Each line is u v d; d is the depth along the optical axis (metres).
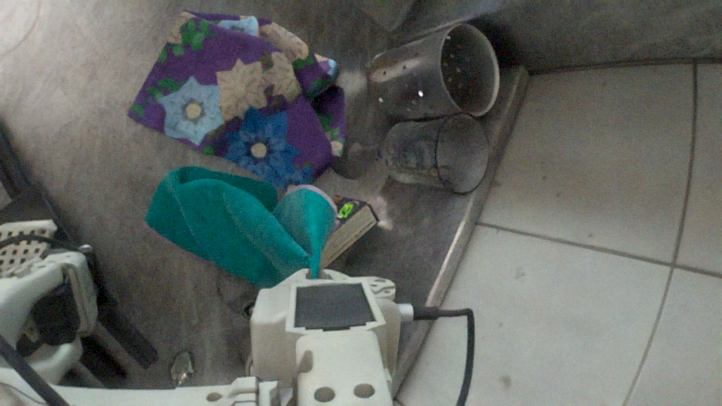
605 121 0.286
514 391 0.246
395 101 0.398
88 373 0.279
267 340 0.138
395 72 0.376
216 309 0.356
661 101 0.245
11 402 0.053
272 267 0.319
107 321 0.275
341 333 0.095
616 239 0.239
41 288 0.137
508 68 0.378
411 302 0.336
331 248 0.344
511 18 0.313
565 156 0.307
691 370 0.155
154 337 0.320
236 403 0.070
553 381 0.228
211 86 0.309
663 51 0.238
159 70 0.289
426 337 0.336
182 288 0.333
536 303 0.269
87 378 0.278
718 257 0.170
